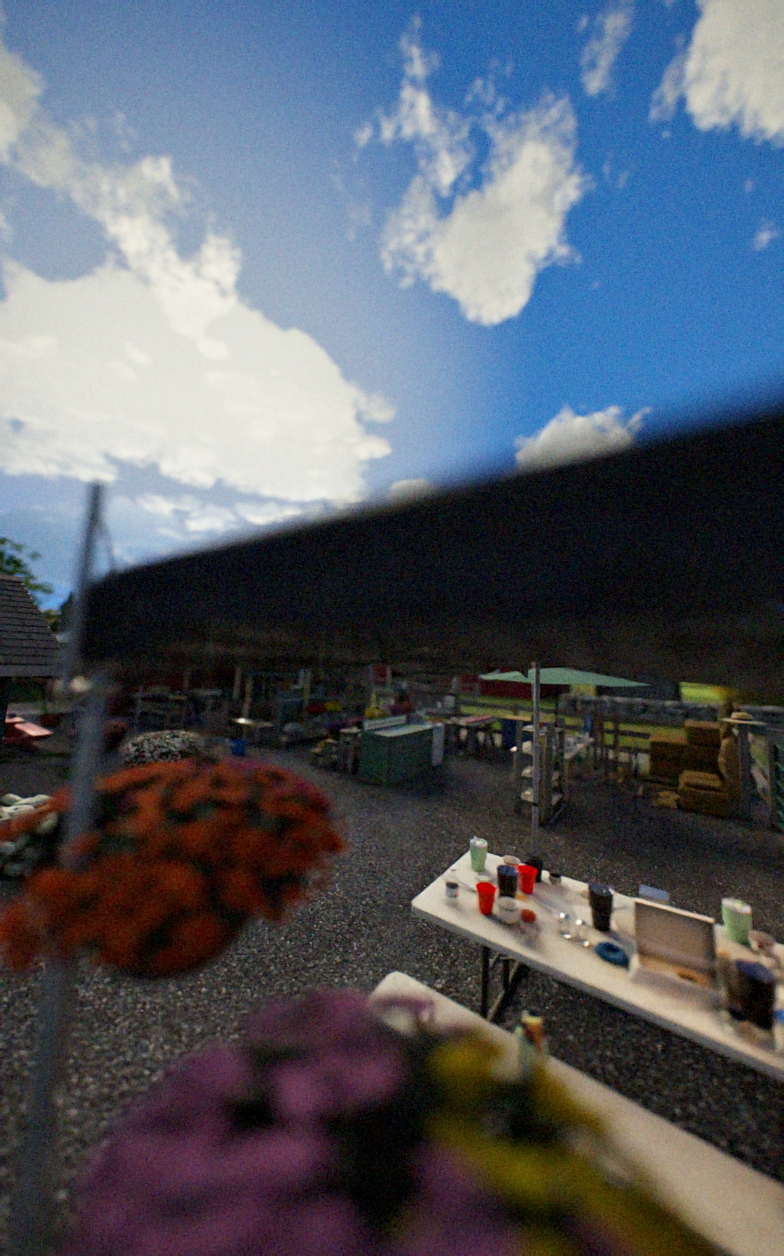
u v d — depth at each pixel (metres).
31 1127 0.689
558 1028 1.912
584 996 2.103
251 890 0.658
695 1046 1.847
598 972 1.522
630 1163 0.394
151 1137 1.421
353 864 3.386
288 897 0.690
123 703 10.996
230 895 0.661
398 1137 0.482
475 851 2.250
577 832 4.218
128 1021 1.871
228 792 0.825
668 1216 0.346
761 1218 1.018
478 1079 0.464
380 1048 0.445
